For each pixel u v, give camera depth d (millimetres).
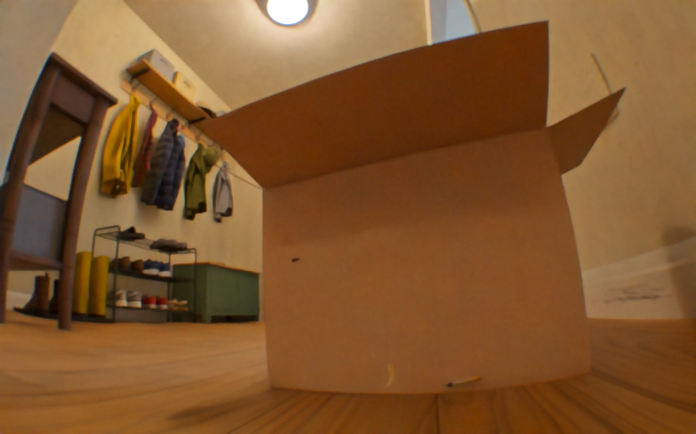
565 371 207
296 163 329
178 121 2416
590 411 131
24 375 181
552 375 211
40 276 1022
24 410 112
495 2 795
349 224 315
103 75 1776
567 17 447
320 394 273
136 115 1956
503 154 273
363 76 238
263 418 203
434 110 262
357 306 291
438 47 211
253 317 2833
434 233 281
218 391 275
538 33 189
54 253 721
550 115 635
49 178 1360
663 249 298
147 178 2098
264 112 273
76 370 264
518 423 148
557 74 554
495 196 268
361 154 313
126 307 1531
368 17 2468
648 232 338
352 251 307
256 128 290
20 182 591
